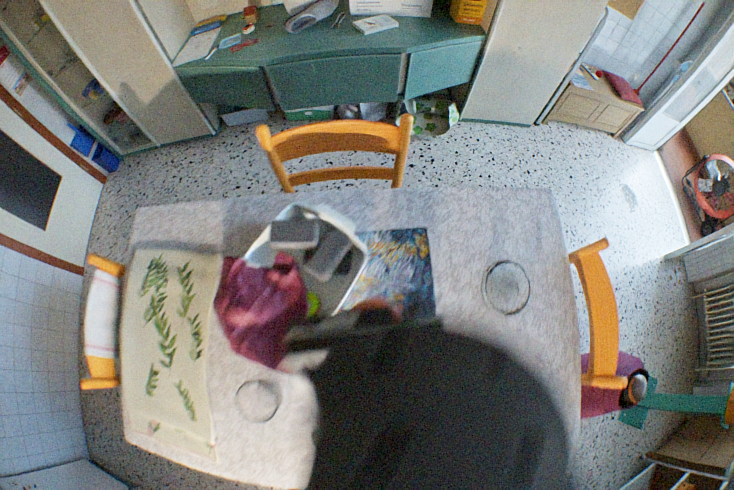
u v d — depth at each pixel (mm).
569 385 468
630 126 1717
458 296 555
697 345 1020
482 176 1535
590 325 546
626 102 1281
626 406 549
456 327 70
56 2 365
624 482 748
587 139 1678
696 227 1407
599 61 1344
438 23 1045
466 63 1179
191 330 516
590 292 561
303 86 1121
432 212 620
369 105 1569
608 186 1531
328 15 1035
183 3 968
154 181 1564
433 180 1523
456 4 984
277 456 436
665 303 1199
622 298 1248
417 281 567
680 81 877
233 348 462
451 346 63
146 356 490
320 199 631
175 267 569
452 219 614
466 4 950
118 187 1564
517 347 63
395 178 823
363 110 1567
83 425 911
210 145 1644
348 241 539
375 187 1509
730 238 763
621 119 1477
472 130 1655
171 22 928
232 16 1141
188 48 1042
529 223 610
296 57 962
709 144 1450
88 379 402
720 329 767
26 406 485
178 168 1590
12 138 604
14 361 521
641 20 849
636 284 1271
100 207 1510
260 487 945
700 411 429
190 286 551
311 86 1128
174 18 940
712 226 1206
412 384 51
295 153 711
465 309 545
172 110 1344
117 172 1615
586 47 974
